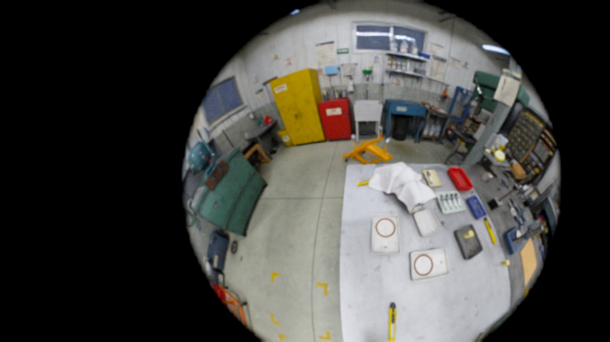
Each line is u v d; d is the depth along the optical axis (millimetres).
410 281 232
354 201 398
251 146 1466
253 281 591
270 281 671
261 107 1589
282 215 1216
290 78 1109
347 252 286
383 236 316
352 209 378
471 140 738
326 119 1910
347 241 307
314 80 1371
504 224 303
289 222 1167
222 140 846
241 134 1291
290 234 1072
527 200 315
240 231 834
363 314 174
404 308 182
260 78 1043
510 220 308
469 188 415
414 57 1194
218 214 535
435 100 1979
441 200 388
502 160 738
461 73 1301
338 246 1046
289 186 1537
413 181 347
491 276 184
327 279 818
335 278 834
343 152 2099
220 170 587
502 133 1737
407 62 1352
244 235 896
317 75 1425
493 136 363
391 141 2416
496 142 366
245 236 910
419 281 229
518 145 1214
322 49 1029
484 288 165
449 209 373
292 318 465
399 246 291
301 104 1557
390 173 374
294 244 1004
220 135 771
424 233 320
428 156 2102
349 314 172
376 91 1881
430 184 437
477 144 487
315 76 1364
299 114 1679
